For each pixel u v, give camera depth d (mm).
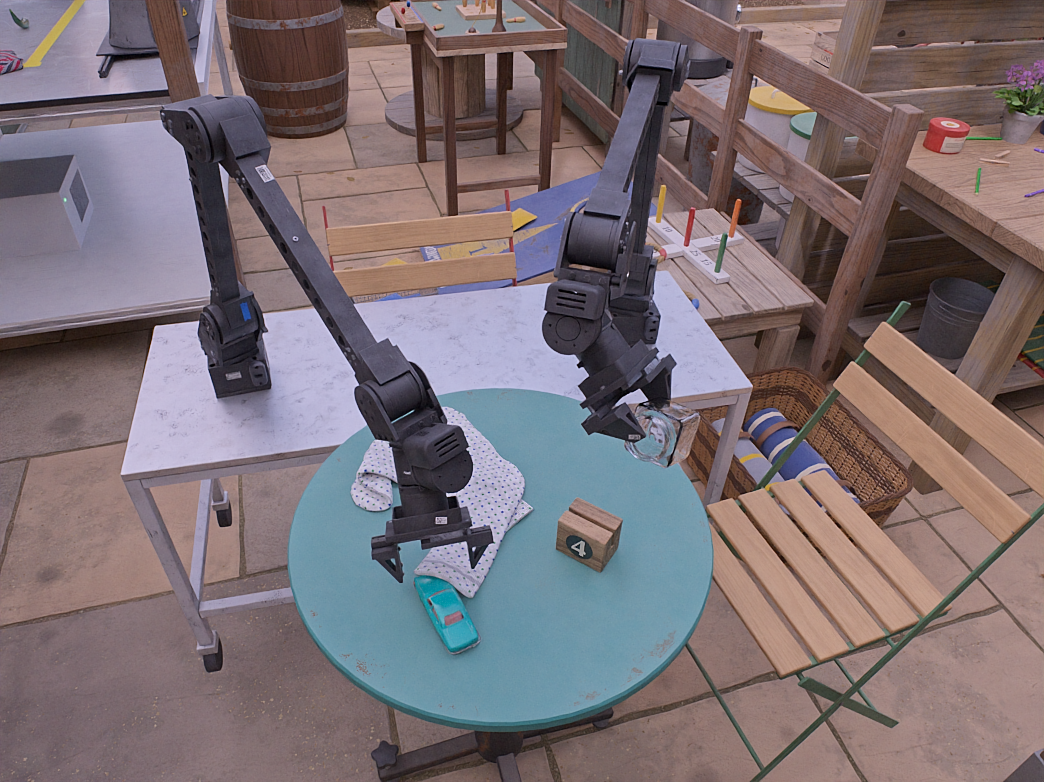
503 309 1544
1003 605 1829
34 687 1624
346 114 4177
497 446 1187
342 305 894
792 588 1302
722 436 1461
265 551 1921
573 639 926
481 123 3771
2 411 2316
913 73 2095
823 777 1503
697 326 1508
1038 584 1872
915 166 1887
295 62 3735
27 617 1756
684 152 3886
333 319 884
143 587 1829
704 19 2438
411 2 3162
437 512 901
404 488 904
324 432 1253
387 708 1608
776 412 2153
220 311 1205
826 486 1488
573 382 1365
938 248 2572
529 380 1368
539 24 3097
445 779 1493
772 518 1424
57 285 2451
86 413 2314
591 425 817
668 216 2475
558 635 930
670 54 1022
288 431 1254
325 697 1621
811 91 2002
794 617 1257
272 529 1976
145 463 1191
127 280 2479
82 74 2085
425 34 2930
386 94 4602
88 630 1735
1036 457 1085
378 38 5384
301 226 906
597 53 3660
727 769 1516
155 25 1739
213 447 1221
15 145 3355
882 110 1772
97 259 2582
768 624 1247
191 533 1962
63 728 1555
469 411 1250
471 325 1498
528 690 873
